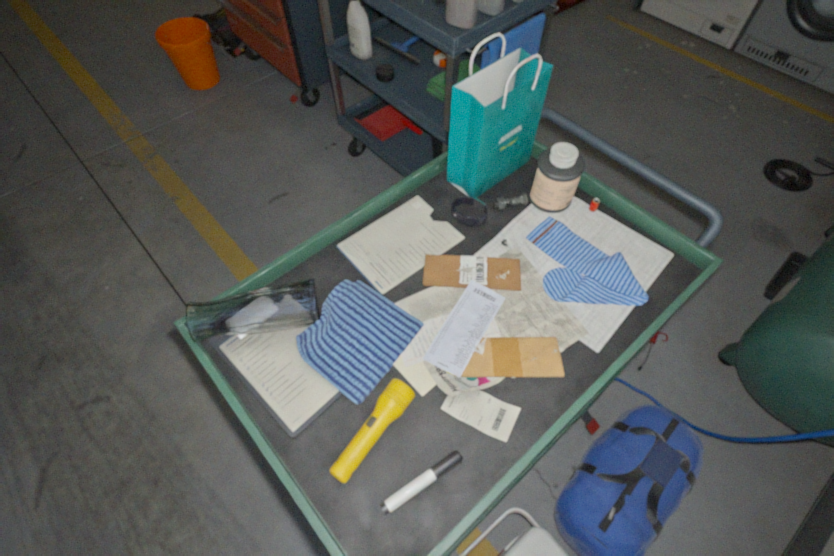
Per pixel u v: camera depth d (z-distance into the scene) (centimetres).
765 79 263.0
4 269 196.3
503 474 70.1
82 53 280.7
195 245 202.6
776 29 255.4
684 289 87.7
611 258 88.9
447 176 102.2
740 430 158.6
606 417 161.0
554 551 110.1
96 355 174.9
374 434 70.5
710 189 218.5
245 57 278.7
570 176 89.6
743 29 270.3
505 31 292.4
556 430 70.2
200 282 192.2
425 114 163.4
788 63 259.8
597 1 310.4
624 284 86.8
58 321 182.8
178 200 216.9
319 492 69.0
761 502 146.8
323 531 63.1
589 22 296.9
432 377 78.3
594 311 85.1
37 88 262.4
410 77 180.8
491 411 75.3
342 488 69.2
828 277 134.3
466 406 75.7
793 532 142.4
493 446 72.3
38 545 141.8
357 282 87.7
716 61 272.8
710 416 161.2
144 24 297.9
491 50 136.0
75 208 214.4
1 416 162.9
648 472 117.1
